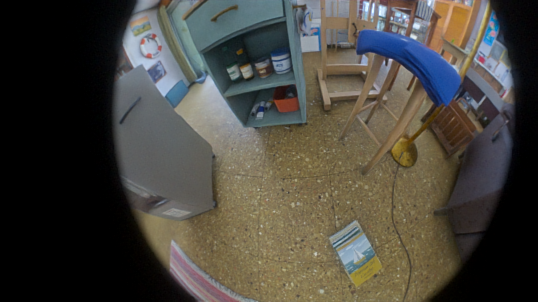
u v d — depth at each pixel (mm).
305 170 522
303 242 292
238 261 179
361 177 471
